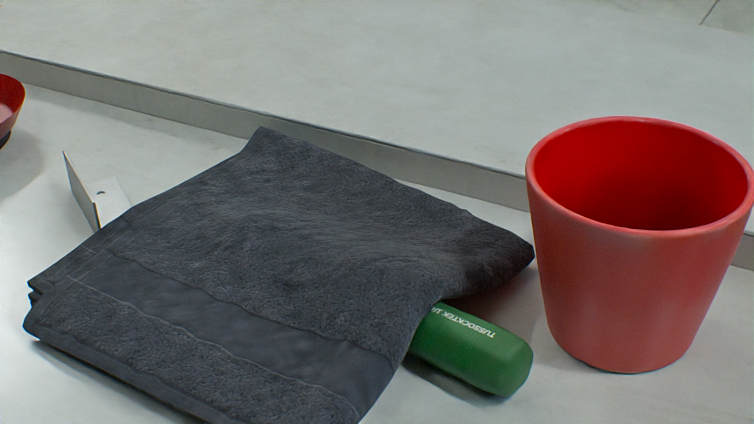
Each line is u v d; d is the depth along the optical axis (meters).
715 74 0.711
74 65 0.766
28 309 0.572
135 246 0.589
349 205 0.613
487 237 0.576
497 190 0.631
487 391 0.496
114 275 0.568
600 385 0.505
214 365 0.505
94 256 0.583
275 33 0.794
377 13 0.816
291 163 0.651
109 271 0.571
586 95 0.693
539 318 0.548
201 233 0.592
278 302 0.537
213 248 0.578
